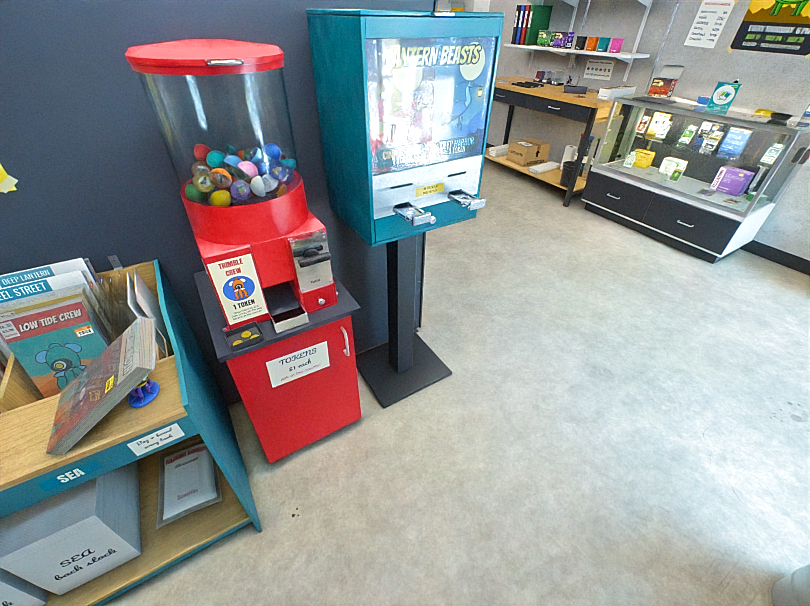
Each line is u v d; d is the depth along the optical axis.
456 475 1.457
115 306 1.092
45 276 0.992
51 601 1.052
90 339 0.970
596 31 3.322
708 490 1.425
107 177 1.024
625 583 1.187
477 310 2.272
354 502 1.372
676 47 2.870
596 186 3.249
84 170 0.990
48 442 0.775
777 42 2.412
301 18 1.065
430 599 1.148
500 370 1.891
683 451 1.552
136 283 0.987
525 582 1.186
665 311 2.291
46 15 0.817
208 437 0.929
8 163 0.908
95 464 0.798
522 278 2.556
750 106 2.619
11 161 0.909
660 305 2.338
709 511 1.364
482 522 1.324
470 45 0.982
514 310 2.277
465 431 1.612
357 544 1.263
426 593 1.159
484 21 0.960
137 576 1.102
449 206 1.244
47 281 0.944
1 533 0.927
